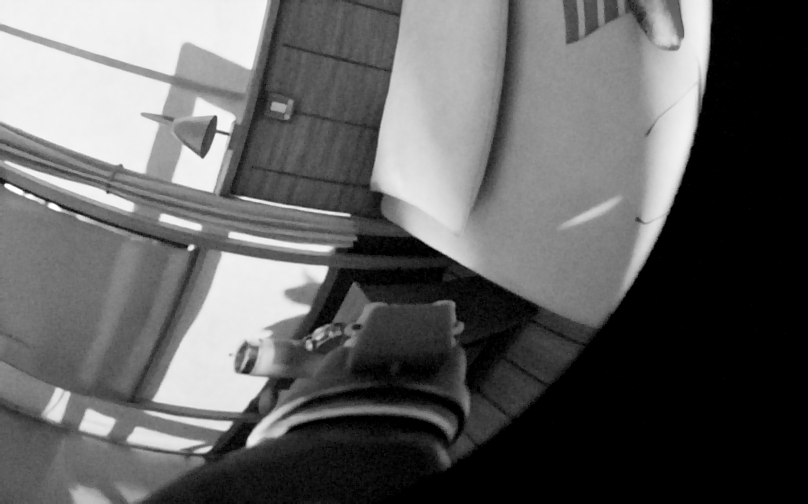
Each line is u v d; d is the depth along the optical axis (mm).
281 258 821
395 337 53
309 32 927
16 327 784
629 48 153
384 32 902
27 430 592
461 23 519
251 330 805
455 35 529
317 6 941
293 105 871
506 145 396
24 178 951
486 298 435
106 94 1049
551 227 204
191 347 813
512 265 243
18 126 1043
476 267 328
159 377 774
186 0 1099
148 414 714
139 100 1036
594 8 245
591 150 187
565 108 275
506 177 364
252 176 853
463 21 515
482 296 455
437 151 488
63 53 1095
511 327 268
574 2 297
